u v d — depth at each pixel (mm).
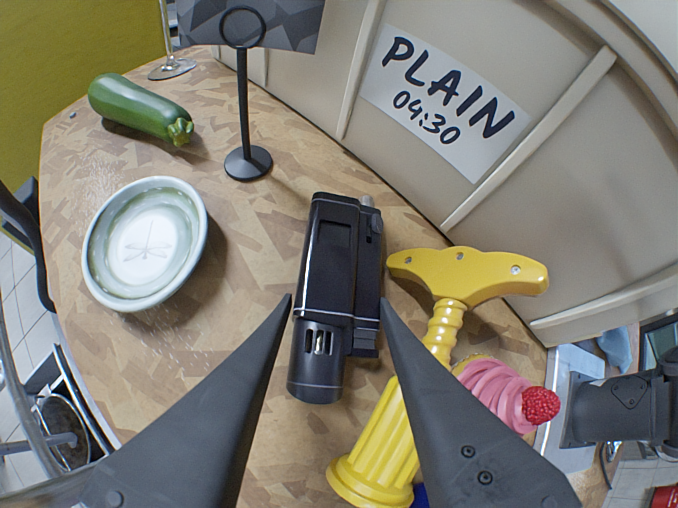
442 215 182
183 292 134
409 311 162
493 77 93
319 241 140
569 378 149
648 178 54
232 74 249
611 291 97
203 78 237
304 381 105
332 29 134
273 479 98
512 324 177
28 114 200
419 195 187
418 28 100
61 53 177
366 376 138
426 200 185
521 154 103
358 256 143
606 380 118
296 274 157
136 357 108
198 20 82
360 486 76
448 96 118
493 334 168
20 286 513
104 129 173
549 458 112
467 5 73
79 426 301
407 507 71
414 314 162
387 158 186
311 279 126
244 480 94
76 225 127
